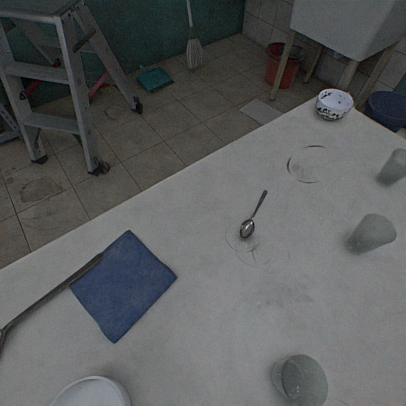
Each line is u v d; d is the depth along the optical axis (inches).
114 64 58.04
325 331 16.45
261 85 82.01
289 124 27.56
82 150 65.75
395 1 42.73
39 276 18.37
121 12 71.70
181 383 14.92
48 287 17.94
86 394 14.17
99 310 16.84
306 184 23.06
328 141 26.15
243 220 20.99
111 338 15.76
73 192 58.43
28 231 52.91
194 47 81.35
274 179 23.36
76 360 15.54
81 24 46.13
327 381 14.99
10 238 52.02
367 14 45.93
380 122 59.54
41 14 41.95
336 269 18.73
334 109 25.91
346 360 15.57
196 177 23.45
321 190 22.70
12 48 63.01
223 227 20.63
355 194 22.48
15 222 54.06
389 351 15.85
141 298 16.80
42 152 61.72
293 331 16.45
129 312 16.37
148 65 87.77
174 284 18.11
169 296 17.65
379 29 46.55
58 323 16.67
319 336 16.29
